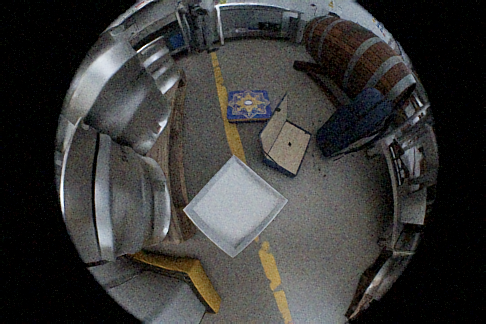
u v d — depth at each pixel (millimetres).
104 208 71
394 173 248
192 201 366
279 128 437
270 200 421
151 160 349
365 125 210
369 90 158
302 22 713
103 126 133
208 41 794
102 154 96
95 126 101
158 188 281
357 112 223
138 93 215
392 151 267
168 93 498
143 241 160
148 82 249
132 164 202
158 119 362
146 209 196
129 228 126
